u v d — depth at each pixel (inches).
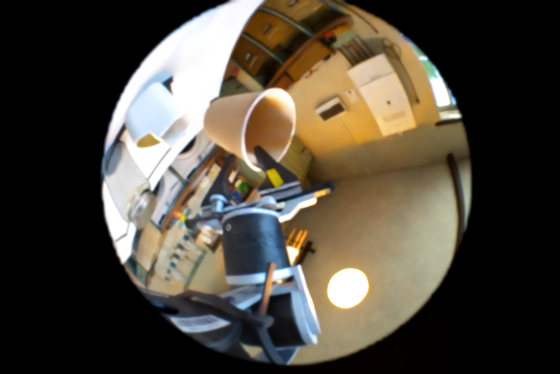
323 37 20.75
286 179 4.88
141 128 4.87
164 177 35.52
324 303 36.82
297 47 32.26
